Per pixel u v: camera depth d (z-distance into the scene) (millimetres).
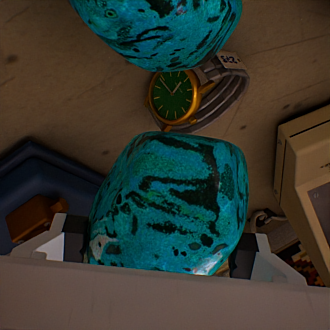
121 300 200
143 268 239
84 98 365
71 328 186
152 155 233
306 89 459
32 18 298
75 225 254
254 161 528
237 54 388
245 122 465
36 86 340
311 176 496
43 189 375
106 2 226
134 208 234
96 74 351
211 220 231
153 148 234
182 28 240
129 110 393
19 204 379
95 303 198
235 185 240
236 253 252
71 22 310
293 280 234
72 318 190
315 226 504
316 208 503
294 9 372
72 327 187
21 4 288
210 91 411
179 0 230
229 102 400
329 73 453
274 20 374
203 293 208
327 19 394
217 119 406
